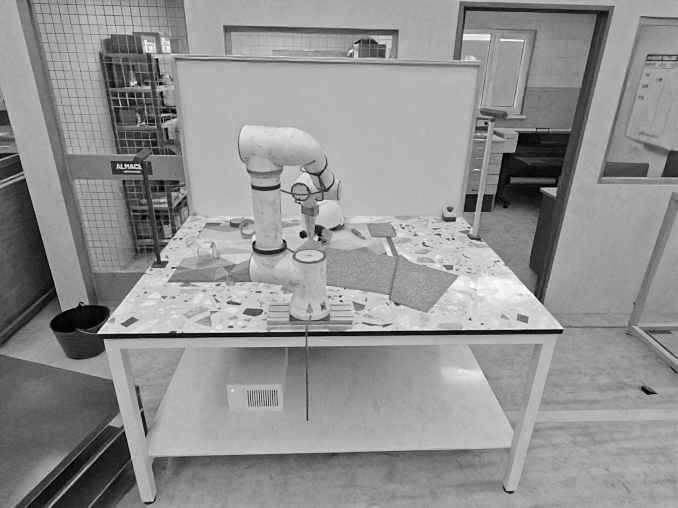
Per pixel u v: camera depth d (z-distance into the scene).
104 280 3.214
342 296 1.780
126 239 4.021
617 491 1.983
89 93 3.369
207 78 2.335
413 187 2.633
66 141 3.061
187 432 1.938
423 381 2.277
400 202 2.667
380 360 2.428
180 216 4.588
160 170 2.909
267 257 1.475
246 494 1.932
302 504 1.894
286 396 2.156
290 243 2.269
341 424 1.999
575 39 5.453
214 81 2.343
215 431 1.947
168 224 4.196
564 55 5.522
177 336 1.531
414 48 2.581
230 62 2.309
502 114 2.053
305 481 1.997
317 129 2.469
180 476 2.007
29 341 2.914
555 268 3.220
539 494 1.961
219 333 1.535
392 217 2.676
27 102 2.606
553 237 3.141
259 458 2.105
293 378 2.278
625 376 2.713
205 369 2.328
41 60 2.616
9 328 2.906
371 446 1.889
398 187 2.628
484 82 5.689
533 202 6.022
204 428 1.961
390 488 1.973
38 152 2.725
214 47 2.532
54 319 2.767
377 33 2.581
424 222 2.606
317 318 1.532
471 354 2.494
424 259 2.125
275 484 1.980
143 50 3.637
